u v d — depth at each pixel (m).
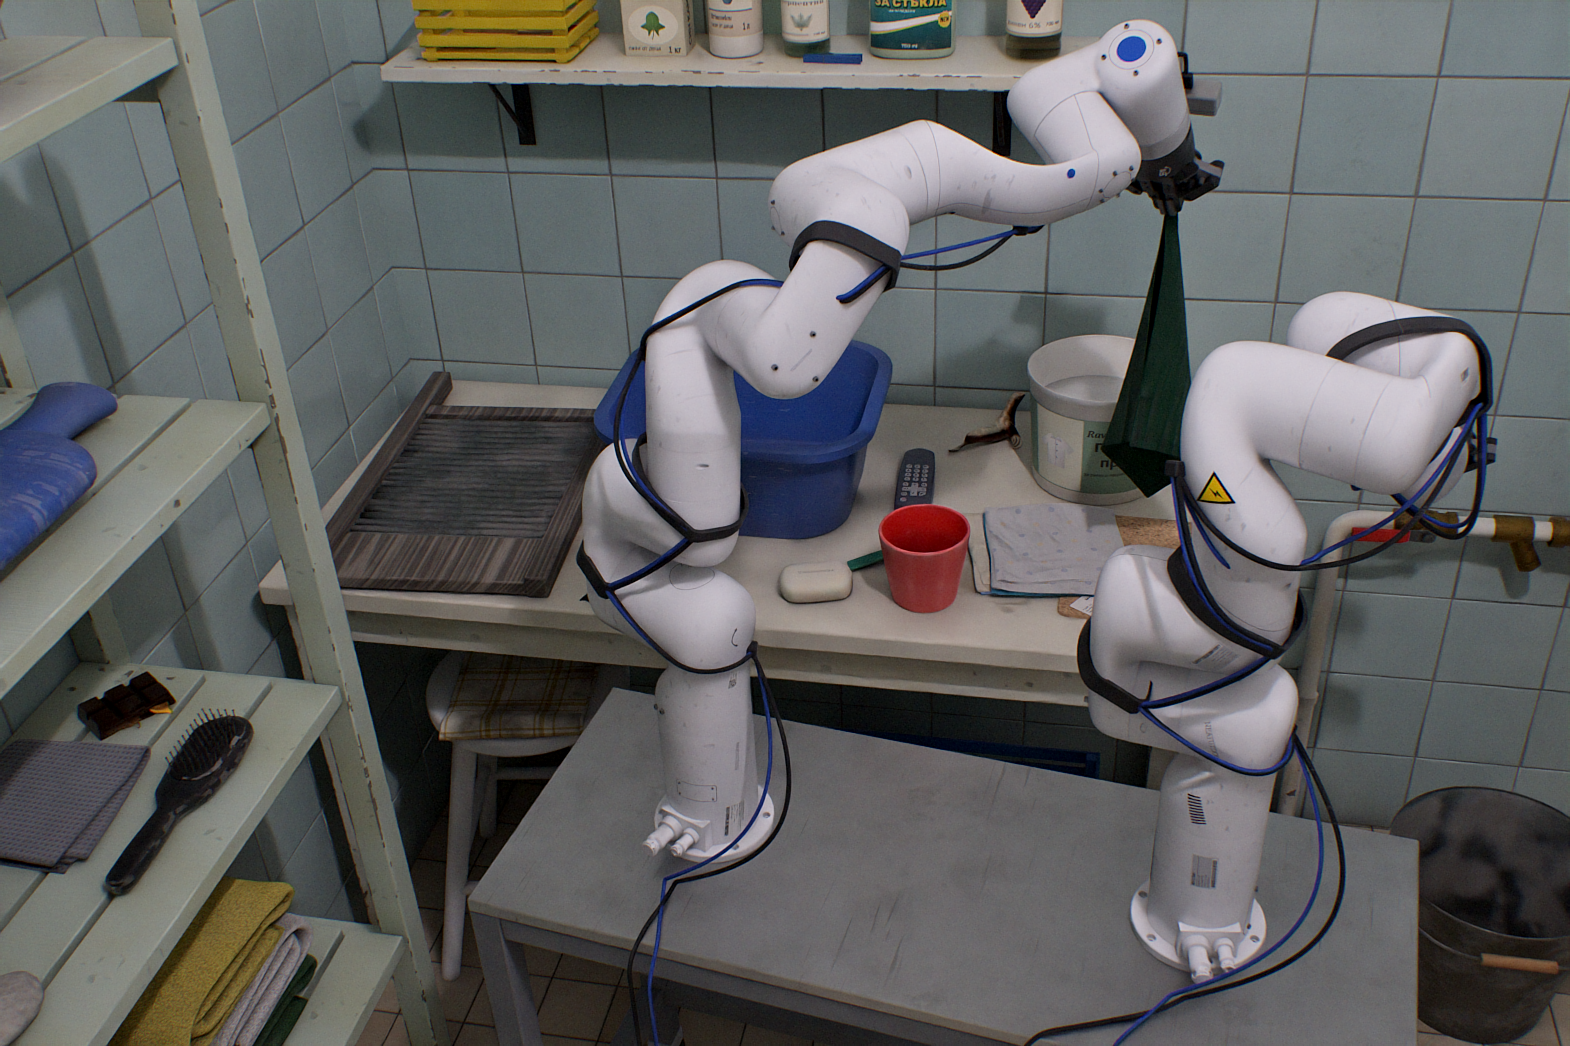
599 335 2.315
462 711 2.153
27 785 1.467
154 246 1.737
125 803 1.457
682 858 1.582
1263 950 1.446
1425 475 1.359
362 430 2.265
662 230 2.201
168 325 1.774
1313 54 1.898
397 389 2.369
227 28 1.848
